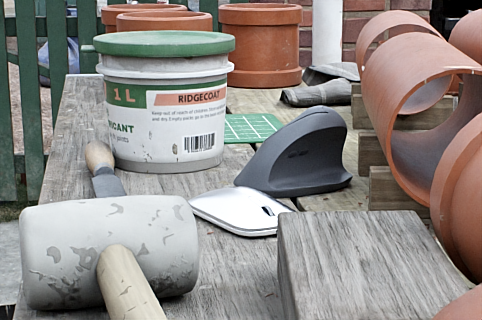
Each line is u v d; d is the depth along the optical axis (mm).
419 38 941
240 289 651
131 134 962
